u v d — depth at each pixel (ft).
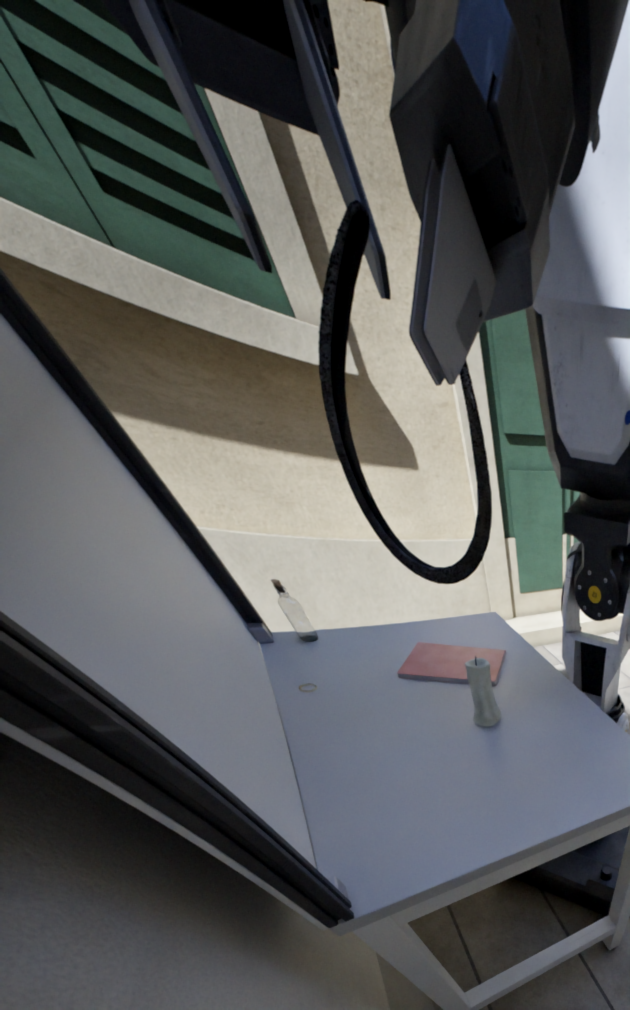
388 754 2.116
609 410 1.737
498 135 0.789
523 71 0.784
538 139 0.815
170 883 1.149
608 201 1.444
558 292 1.586
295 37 0.971
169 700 1.191
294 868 1.155
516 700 2.578
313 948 1.763
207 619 1.971
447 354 0.931
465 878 1.656
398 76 0.894
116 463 2.146
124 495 1.949
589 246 1.503
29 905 0.839
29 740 0.739
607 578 2.316
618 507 2.093
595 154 1.414
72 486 1.509
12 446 1.327
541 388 1.845
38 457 1.426
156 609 1.489
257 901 1.501
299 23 0.950
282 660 2.660
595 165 1.423
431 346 0.918
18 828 0.898
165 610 1.558
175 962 1.040
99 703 0.751
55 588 1.050
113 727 0.761
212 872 1.336
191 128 0.960
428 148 0.891
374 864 1.632
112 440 2.205
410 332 0.944
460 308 0.918
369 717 2.330
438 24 0.802
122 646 1.141
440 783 1.991
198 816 0.933
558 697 2.639
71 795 1.036
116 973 0.904
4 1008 0.742
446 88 0.810
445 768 2.072
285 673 2.561
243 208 0.944
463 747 2.204
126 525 1.735
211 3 0.962
